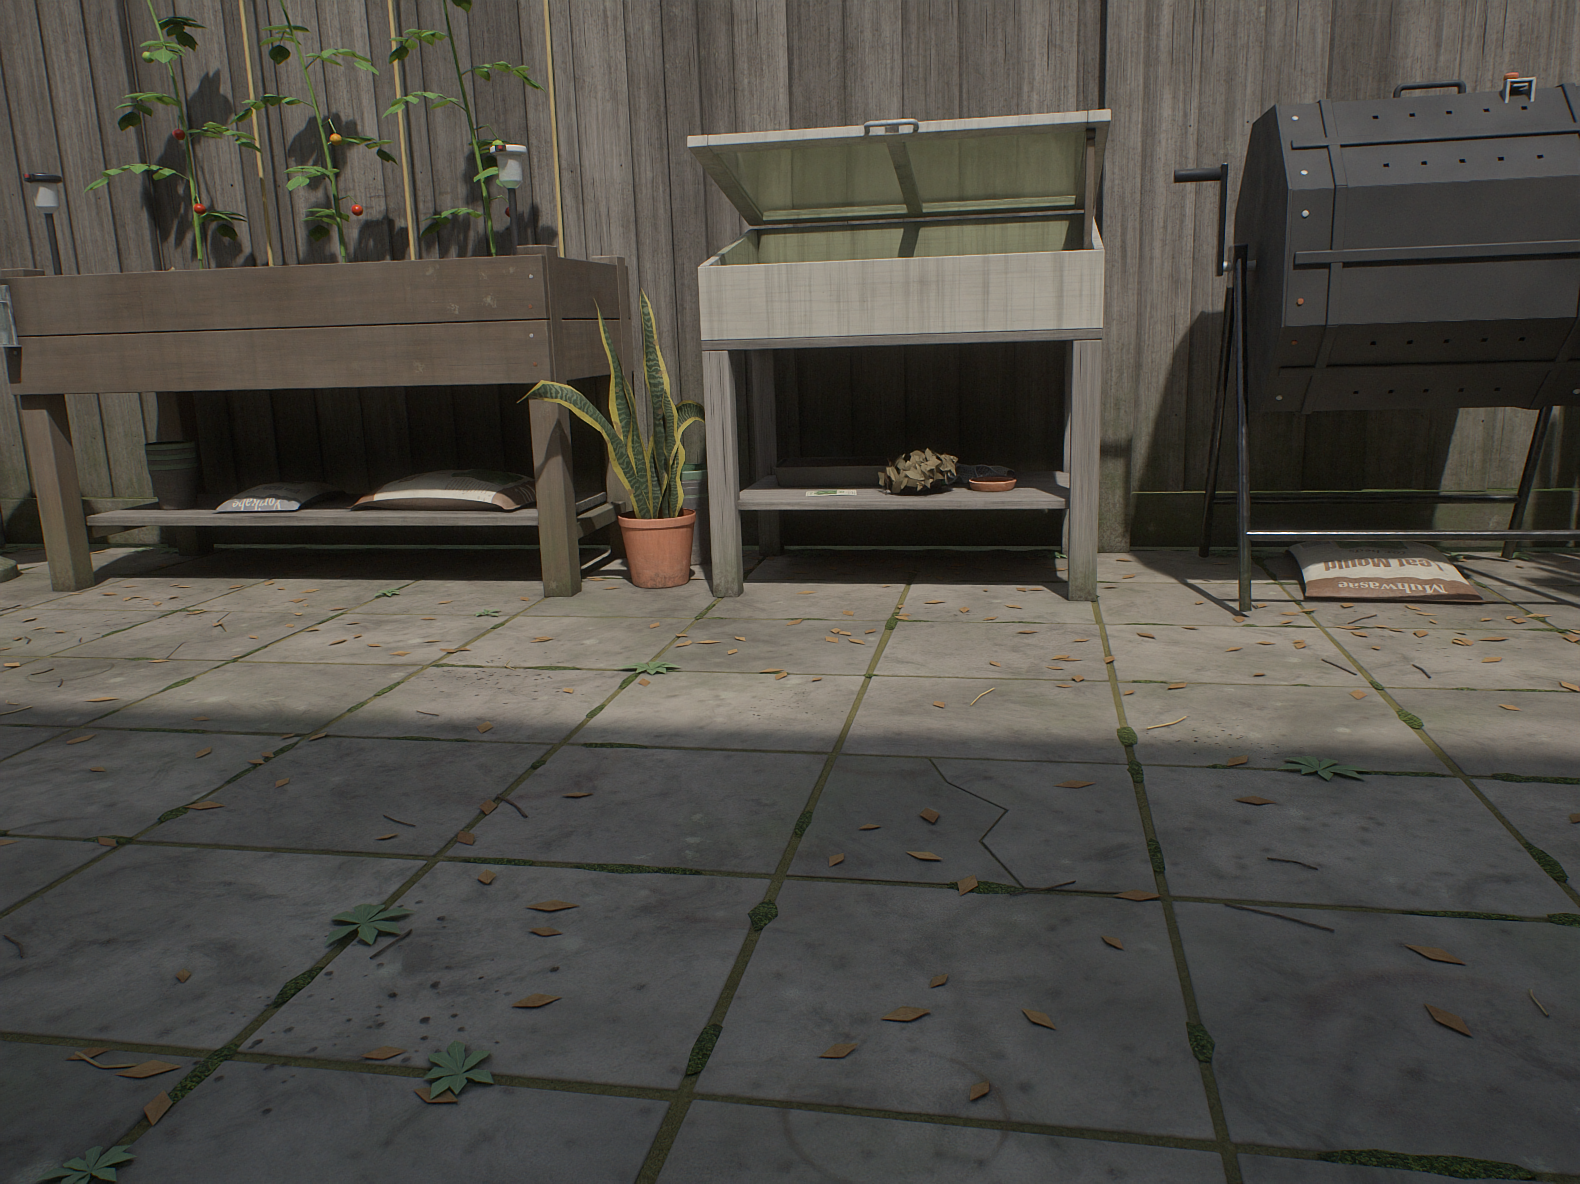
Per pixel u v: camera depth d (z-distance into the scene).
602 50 3.156
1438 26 2.795
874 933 1.229
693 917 1.275
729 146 2.551
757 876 1.369
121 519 3.096
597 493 3.242
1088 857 1.384
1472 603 2.500
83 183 3.511
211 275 2.801
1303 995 1.095
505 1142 0.930
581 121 3.211
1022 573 2.936
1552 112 2.264
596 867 1.399
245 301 2.799
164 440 3.485
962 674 2.114
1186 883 1.315
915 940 1.213
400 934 1.259
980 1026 1.062
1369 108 2.347
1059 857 1.386
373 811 1.588
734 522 2.739
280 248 3.440
